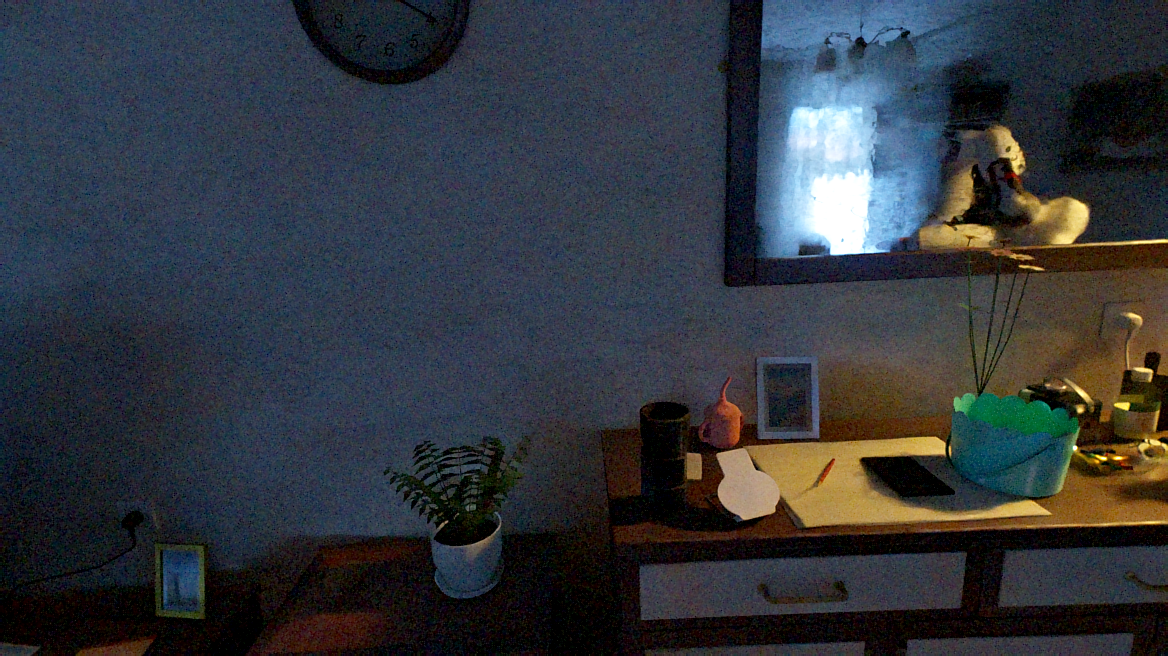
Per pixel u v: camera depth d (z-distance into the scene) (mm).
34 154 1212
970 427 1052
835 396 1379
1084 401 1197
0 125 1198
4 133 1202
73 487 1388
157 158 1219
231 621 1275
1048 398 1220
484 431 1379
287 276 1282
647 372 1354
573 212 1263
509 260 1285
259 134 1212
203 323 1303
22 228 1246
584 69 1196
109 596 1371
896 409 1390
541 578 1234
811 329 1338
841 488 1063
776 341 1343
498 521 1249
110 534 1419
